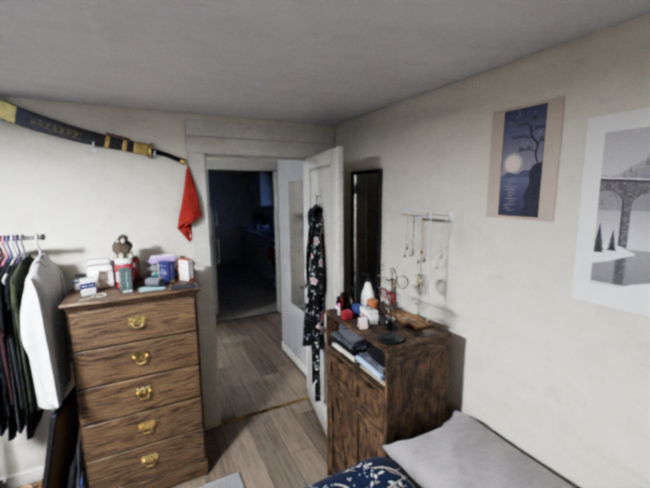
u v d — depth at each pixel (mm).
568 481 1344
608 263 1171
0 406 1635
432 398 1664
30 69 1450
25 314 1601
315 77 1585
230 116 2380
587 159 1203
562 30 1143
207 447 2394
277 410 2791
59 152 1985
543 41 1226
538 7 997
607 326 1189
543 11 1019
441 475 1288
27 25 1073
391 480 1329
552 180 1310
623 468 1180
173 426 2037
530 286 1420
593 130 1181
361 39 1193
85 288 1838
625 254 1128
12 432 1652
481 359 1662
